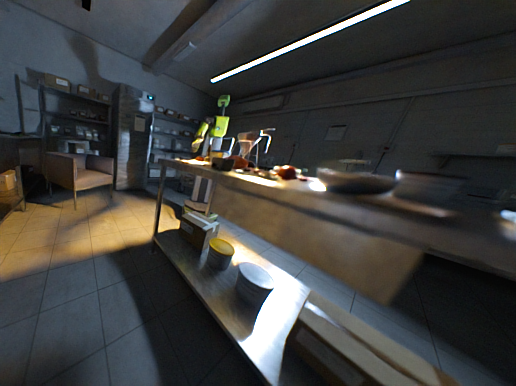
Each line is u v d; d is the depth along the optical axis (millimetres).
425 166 1971
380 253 293
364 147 2387
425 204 459
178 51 2141
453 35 1691
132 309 831
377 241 295
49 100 2470
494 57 1636
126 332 725
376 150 2291
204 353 685
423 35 1735
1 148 1171
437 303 1151
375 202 329
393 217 277
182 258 1016
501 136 1614
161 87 3417
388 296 286
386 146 2185
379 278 294
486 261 214
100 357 630
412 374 443
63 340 667
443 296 1233
